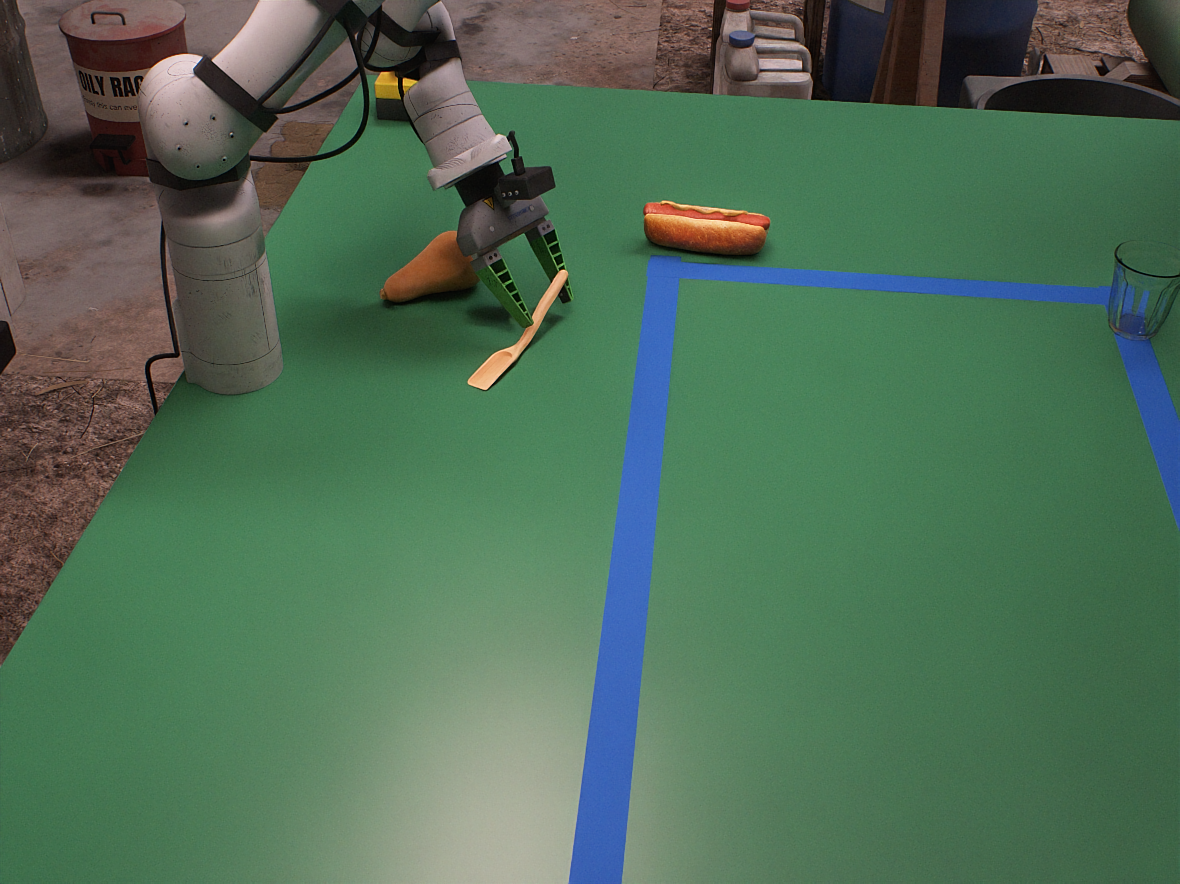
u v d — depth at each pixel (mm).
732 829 986
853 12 3874
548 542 1227
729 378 1433
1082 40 4539
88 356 3017
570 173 1800
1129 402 1405
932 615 1159
